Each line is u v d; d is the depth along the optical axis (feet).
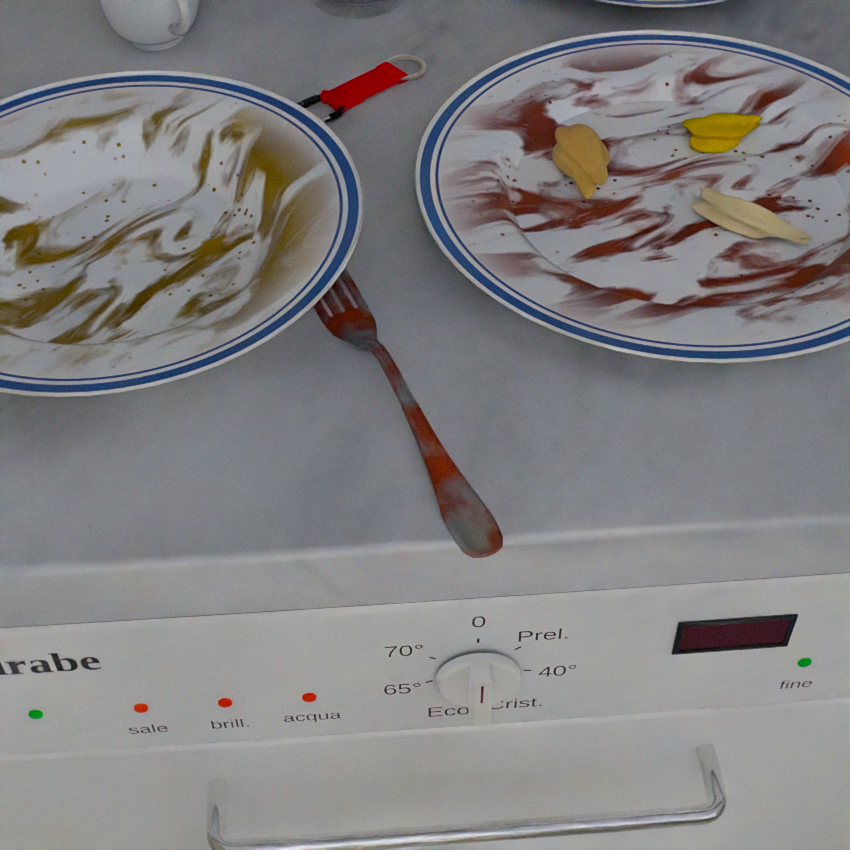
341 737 2.203
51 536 1.716
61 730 2.094
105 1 2.403
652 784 2.404
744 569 1.788
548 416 1.851
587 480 1.772
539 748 2.273
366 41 2.512
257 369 1.919
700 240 2.071
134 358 1.767
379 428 1.839
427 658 2.013
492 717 2.158
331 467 1.792
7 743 2.113
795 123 2.250
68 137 2.139
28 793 2.266
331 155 2.059
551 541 1.714
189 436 1.832
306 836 2.198
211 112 2.154
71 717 2.067
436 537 1.710
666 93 2.324
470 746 2.250
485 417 1.851
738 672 2.112
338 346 1.950
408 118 2.339
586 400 1.871
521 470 1.785
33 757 2.182
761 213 2.059
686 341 1.857
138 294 1.995
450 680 2.004
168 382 1.903
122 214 2.125
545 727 2.221
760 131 2.266
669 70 2.331
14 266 2.042
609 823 2.209
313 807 2.374
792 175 2.183
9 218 2.091
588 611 1.952
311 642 1.959
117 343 1.795
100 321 1.956
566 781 2.370
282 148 2.084
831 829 2.610
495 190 2.109
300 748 2.214
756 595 1.954
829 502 1.742
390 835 2.196
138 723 2.094
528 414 1.854
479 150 2.172
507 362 1.924
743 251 2.053
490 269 1.964
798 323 1.883
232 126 2.130
